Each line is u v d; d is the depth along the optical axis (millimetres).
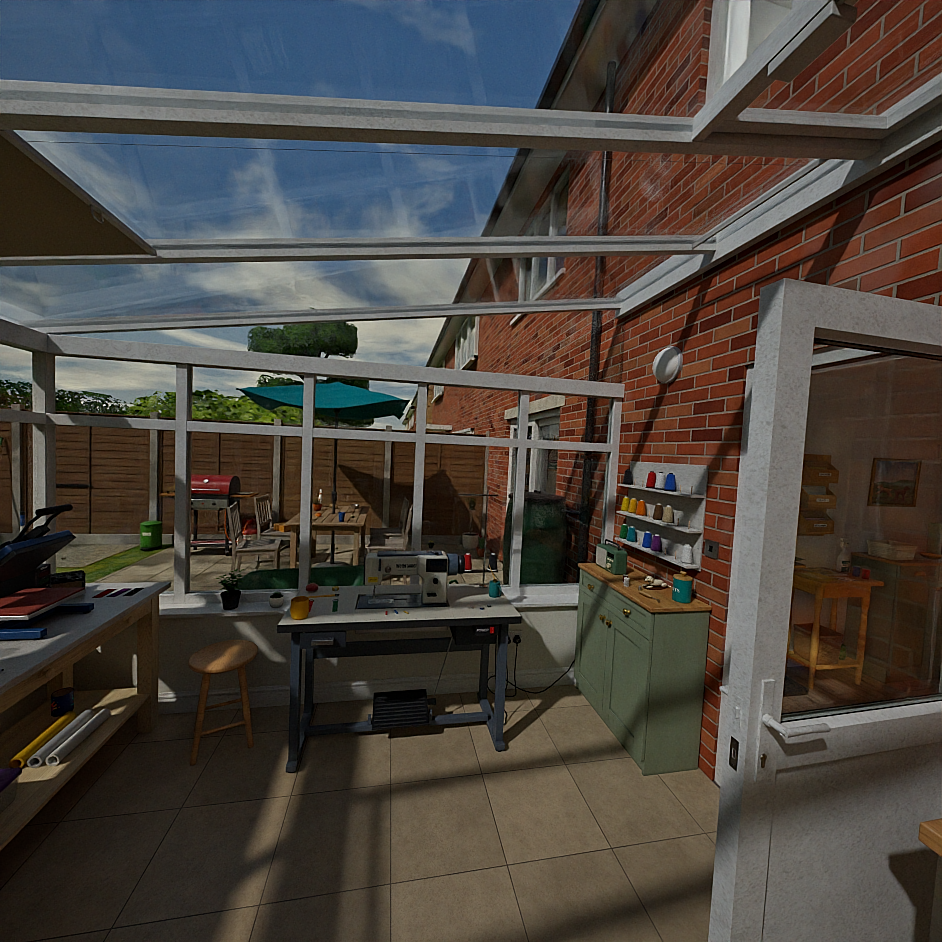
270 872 1512
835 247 1554
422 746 2189
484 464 6955
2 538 5671
